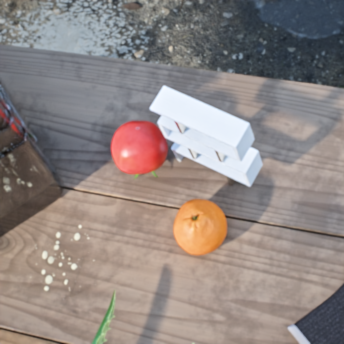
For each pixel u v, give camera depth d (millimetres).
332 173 994
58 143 1084
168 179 1035
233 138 886
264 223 994
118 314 987
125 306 989
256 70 1925
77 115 1093
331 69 1887
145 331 973
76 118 1092
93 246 1024
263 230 987
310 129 1019
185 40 1991
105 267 1011
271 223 989
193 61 1967
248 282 968
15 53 1148
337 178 990
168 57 1984
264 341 940
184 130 936
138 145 983
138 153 984
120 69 1104
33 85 1124
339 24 1923
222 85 1065
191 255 994
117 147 995
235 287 970
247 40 1957
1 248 1049
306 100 1034
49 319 1002
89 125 1084
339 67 1884
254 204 1000
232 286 971
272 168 1012
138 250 1010
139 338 971
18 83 1130
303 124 1024
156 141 990
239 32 1969
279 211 991
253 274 971
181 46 1988
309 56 1910
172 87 1079
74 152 1075
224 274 978
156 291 987
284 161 1012
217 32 1981
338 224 970
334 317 920
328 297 943
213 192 1017
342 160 997
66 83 1114
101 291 1001
